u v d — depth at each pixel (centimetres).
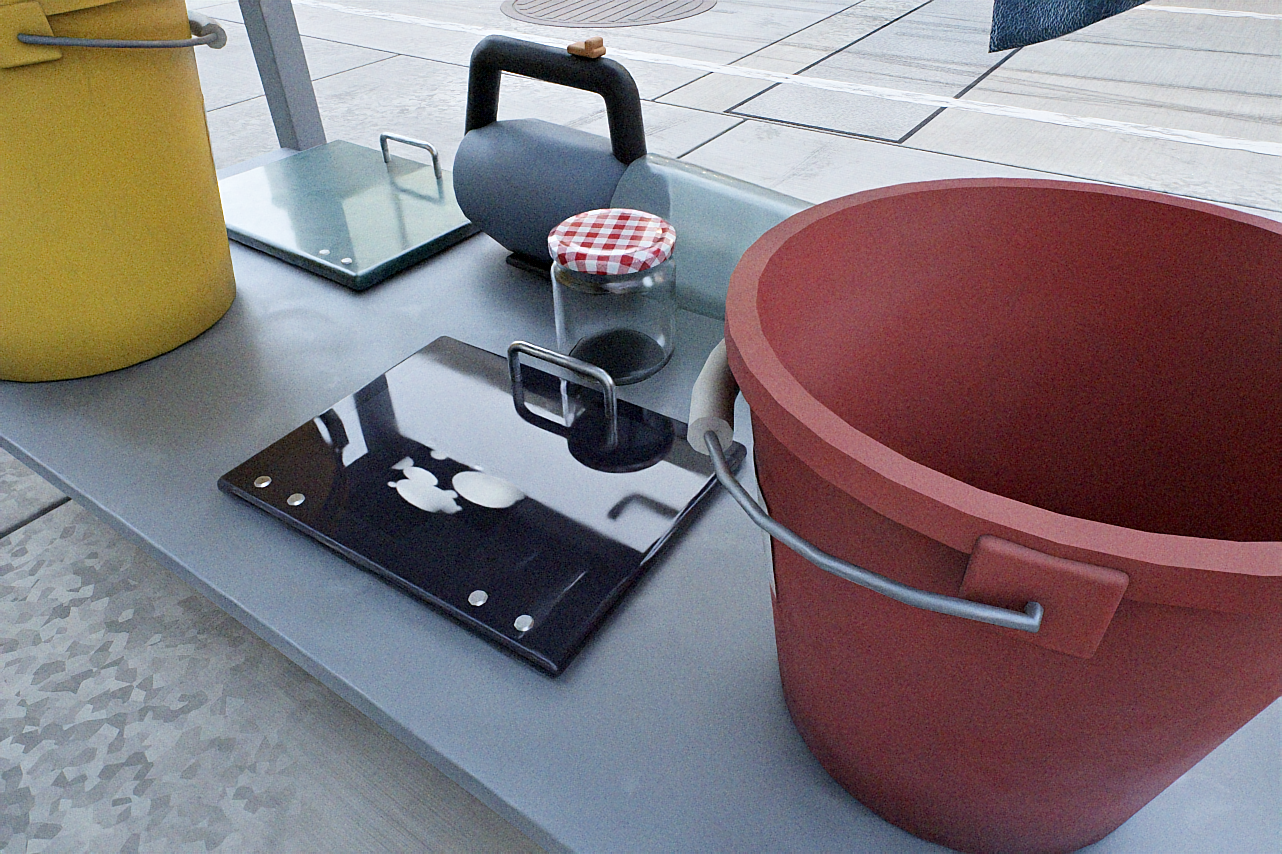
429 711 38.7
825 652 29.7
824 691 31.5
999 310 37.5
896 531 22.4
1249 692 23.1
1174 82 175.9
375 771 58.1
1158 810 34.2
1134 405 36.3
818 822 34.1
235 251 78.2
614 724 37.9
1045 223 35.3
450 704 38.9
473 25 237.5
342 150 94.6
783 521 28.2
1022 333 37.7
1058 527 19.2
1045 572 19.2
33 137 50.6
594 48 60.5
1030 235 35.7
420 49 217.5
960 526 20.0
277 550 47.2
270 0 90.7
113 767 59.0
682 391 58.4
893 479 20.7
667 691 39.2
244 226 78.7
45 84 49.6
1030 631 19.6
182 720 61.8
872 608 25.4
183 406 58.6
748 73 192.0
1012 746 26.2
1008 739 26.0
